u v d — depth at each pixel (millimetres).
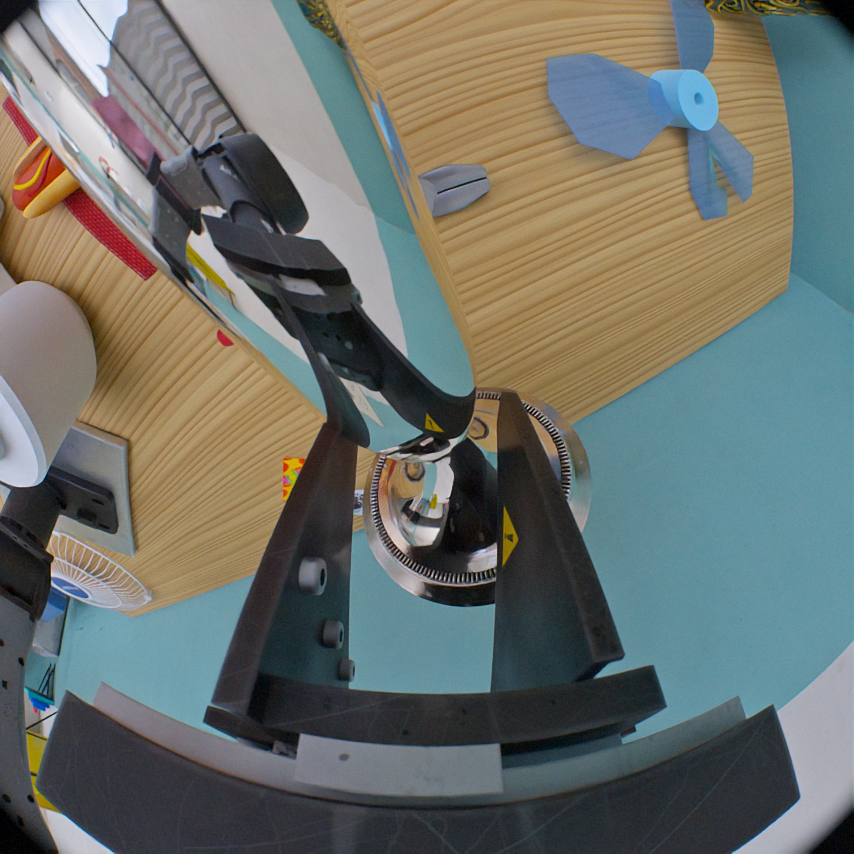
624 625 191
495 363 245
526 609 59
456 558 99
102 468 215
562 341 243
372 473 132
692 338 266
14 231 86
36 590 131
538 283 208
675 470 236
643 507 235
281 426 243
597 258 201
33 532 159
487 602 94
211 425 228
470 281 200
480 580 93
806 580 126
